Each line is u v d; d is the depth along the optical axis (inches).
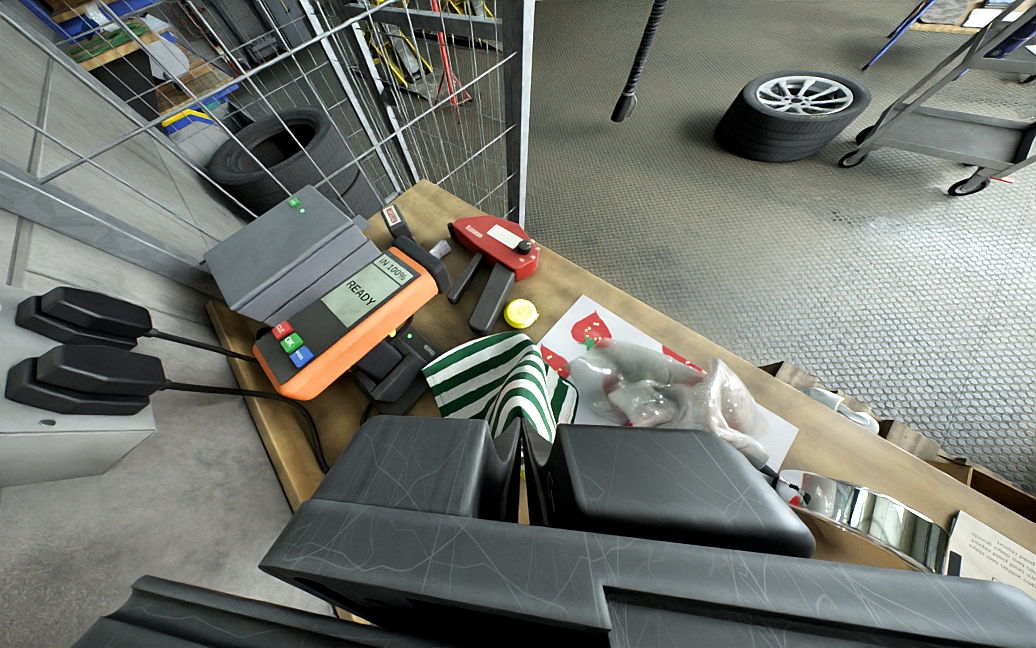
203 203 32.10
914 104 46.29
